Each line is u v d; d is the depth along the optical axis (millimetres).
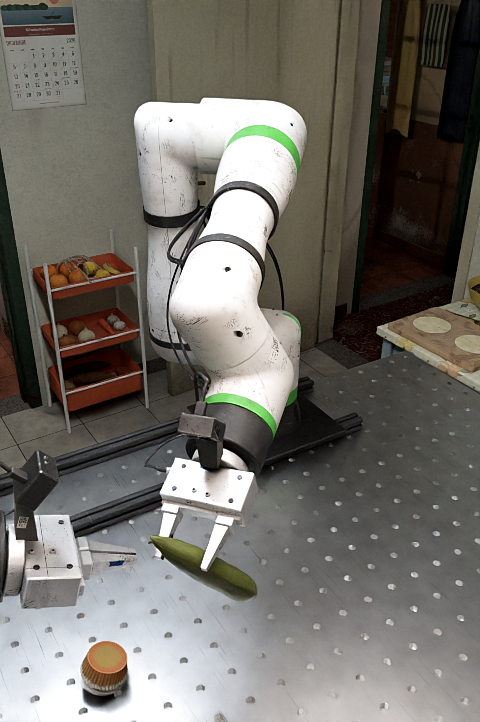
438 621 1064
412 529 1239
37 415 3158
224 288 819
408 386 1668
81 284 2762
